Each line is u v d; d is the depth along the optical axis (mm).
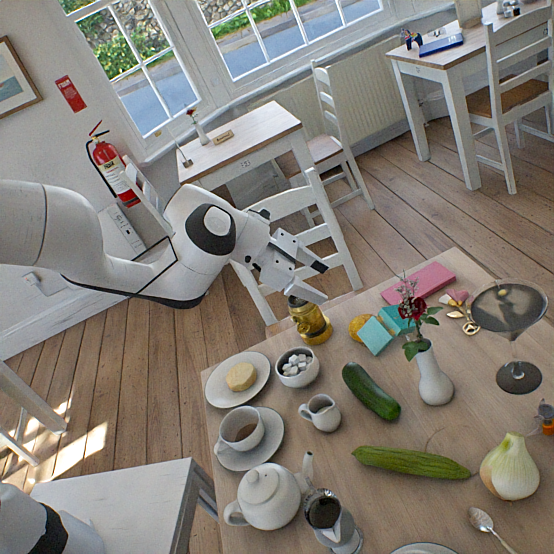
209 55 3128
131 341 2888
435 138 3415
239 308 2703
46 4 2429
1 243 549
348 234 2859
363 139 3655
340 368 995
